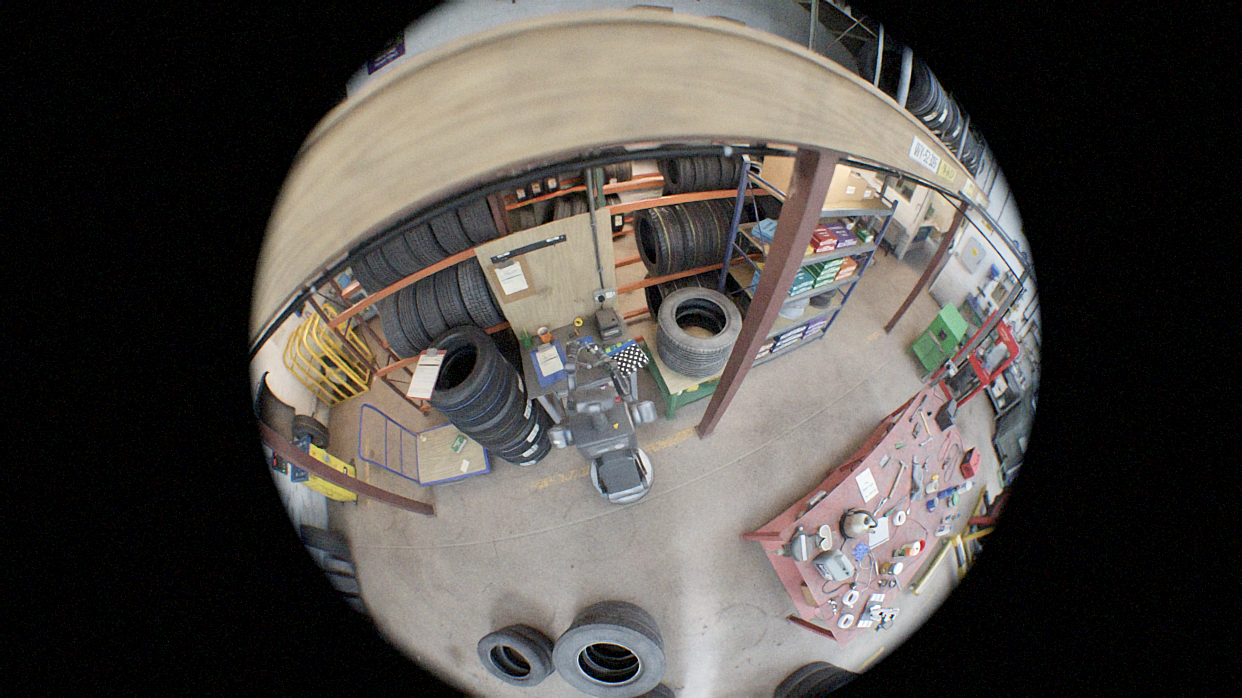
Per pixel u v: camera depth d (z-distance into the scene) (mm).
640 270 3881
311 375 2115
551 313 1985
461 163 338
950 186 877
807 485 2203
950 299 3353
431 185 337
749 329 1340
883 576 942
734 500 2189
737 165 1837
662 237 2053
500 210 1633
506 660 1048
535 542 1948
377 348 3131
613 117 383
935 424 1547
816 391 2784
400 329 1650
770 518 2060
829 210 1429
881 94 379
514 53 229
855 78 346
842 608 888
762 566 1798
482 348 1511
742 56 322
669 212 2071
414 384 1351
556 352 1991
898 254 4419
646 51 293
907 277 4132
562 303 1956
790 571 1593
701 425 2469
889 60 670
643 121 405
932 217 5490
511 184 557
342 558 1195
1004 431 1615
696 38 283
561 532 2024
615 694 728
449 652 985
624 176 3391
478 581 1631
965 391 2268
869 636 982
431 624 1160
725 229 2184
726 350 1986
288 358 1604
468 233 1409
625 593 1715
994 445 1828
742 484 2270
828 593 989
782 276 1013
